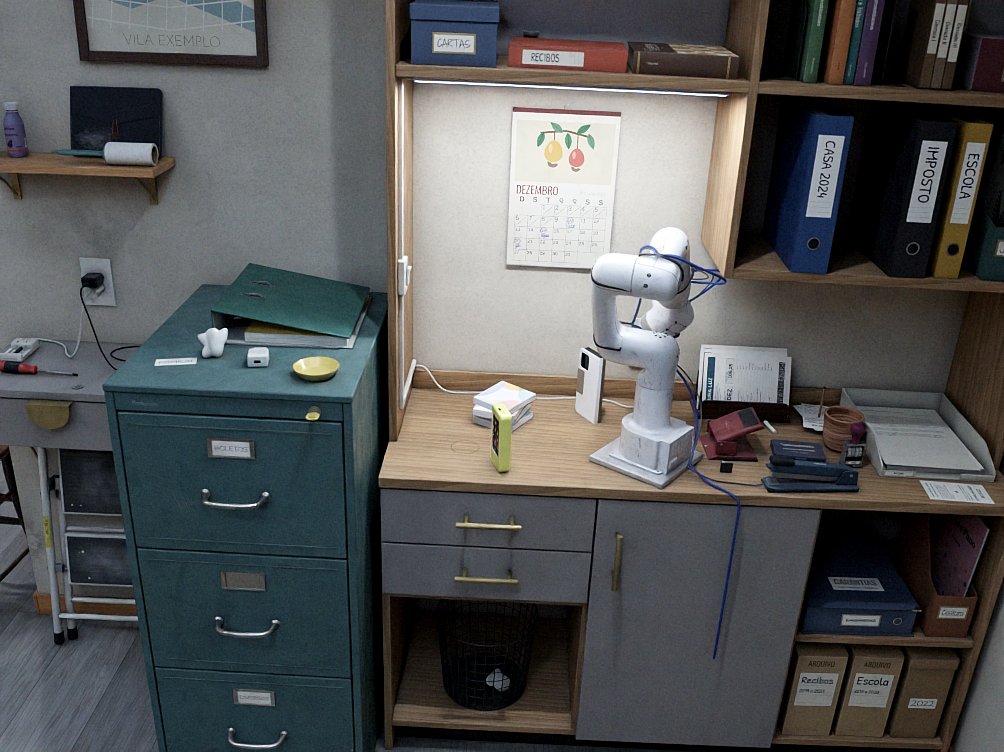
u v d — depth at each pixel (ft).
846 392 7.596
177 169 7.174
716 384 7.486
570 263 7.360
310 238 7.367
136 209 7.309
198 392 5.738
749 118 5.959
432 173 7.137
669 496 6.469
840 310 7.483
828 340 7.588
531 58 5.973
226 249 7.420
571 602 6.860
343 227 7.324
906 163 6.118
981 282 6.346
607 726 7.327
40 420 6.873
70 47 6.829
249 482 5.991
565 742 7.682
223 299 6.476
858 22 5.802
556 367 7.749
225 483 5.999
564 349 7.683
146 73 6.892
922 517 7.216
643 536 6.615
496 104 6.919
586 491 6.470
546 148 7.009
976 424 7.163
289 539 6.156
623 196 7.167
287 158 7.120
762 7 5.691
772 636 6.936
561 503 6.525
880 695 7.282
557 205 7.179
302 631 6.456
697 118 6.919
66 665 8.277
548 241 7.294
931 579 7.017
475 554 6.714
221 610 6.405
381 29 6.729
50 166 6.719
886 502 6.443
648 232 7.274
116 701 7.913
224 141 7.080
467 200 7.213
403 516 6.603
